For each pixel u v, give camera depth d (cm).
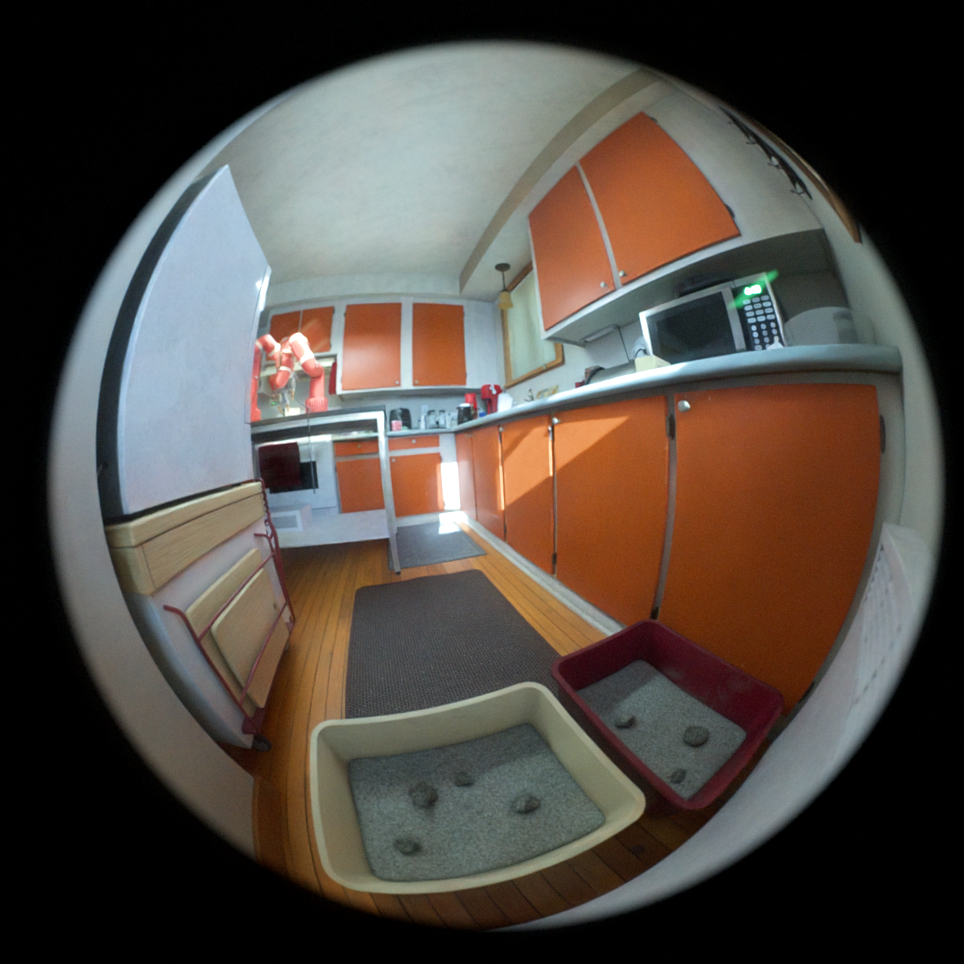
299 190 72.0
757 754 18.9
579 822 20.0
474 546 183.7
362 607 107.0
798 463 29.4
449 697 61.2
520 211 124.4
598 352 145.9
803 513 28.7
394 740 37.1
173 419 27.1
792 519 31.0
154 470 21.9
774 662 29.1
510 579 135.3
